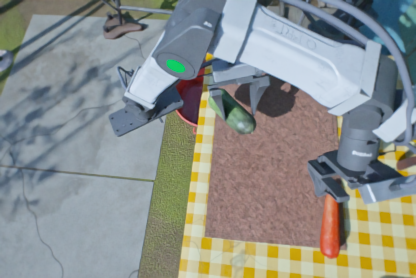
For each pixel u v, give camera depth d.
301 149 0.633
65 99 1.592
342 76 0.290
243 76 0.421
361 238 0.567
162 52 0.321
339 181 0.604
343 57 0.296
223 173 0.626
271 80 0.698
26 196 1.414
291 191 0.603
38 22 1.801
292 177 0.613
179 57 0.319
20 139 1.525
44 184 1.429
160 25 1.727
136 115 0.656
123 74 1.623
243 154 0.638
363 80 0.294
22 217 1.379
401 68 0.276
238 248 0.576
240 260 0.568
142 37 1.705
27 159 1.482
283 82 0.694
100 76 1.629
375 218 0.578
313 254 0.563
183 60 0.322
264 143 0.644
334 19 0.299
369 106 0.306
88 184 1.413
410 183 0.308
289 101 0.676
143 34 1.712
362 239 0.566
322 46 0.292
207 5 0.307
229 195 0.609
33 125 1.549
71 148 1.487
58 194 1.406
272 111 0.670
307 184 0.606
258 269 0.560
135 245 1.300
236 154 0.639
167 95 0.696
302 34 0.289
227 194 0.610
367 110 0.305
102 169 1.436
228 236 0.581
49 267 1.292
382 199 0.336
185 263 0.573
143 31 1.720
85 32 1.747
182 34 0.276
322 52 0.290
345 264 0.553
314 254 0.563
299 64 0.292
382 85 0.300
